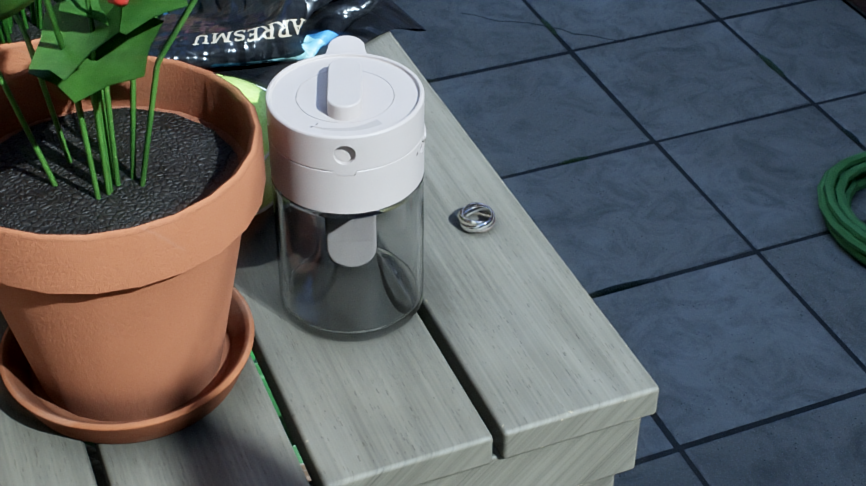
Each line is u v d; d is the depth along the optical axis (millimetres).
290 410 822
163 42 1086
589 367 852
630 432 861
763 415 1897
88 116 816
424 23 2680
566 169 2322
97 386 776
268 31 1081
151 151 787
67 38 675
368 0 1149
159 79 816
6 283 707
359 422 814
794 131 2415
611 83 2526
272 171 823
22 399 792
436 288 906
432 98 1077
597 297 2078
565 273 919
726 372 1960
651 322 2037
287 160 798
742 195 2274
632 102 2479
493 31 2661
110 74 678
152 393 789
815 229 2208
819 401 1920
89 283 699
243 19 1115
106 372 767
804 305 2073
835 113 2460
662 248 2167
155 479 779
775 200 2264
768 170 2327
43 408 792
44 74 679
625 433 859
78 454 793
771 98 2494
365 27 1151
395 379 842
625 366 853
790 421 1888
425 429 811
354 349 862
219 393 802
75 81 677
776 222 2220
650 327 2029
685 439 1862
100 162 778
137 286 707
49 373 782
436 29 2664
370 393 833
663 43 2634
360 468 787
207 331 787
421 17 2697
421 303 900
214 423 813
